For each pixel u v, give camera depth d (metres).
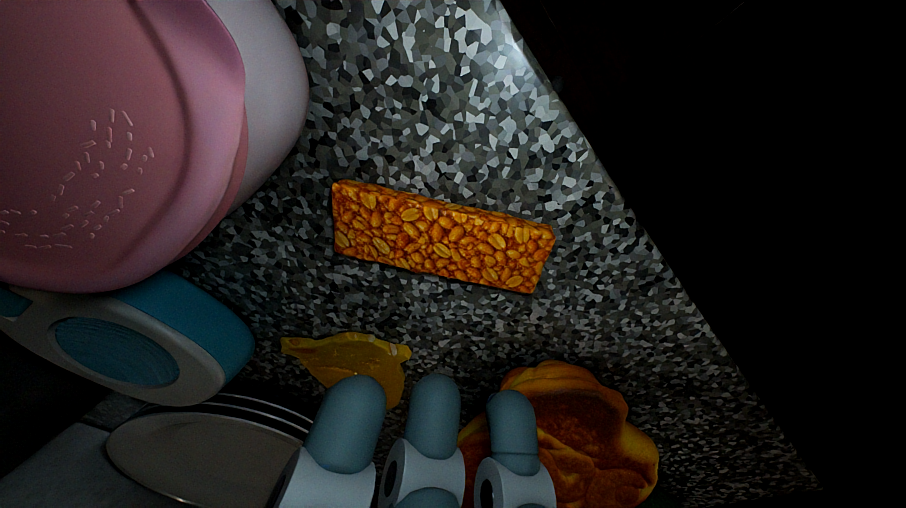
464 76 0.132
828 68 0.864
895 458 1.562
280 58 0.110
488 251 0.161
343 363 0.230
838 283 1.210
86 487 0.285
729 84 0.890
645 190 1.061
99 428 0.306
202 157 0.088
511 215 0.165
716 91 0.900
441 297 0.199
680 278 1.242
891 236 1.101
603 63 0.878
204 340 0.191
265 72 0.104
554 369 0.197
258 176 0.125
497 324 0.208
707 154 0.990
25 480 0.269
